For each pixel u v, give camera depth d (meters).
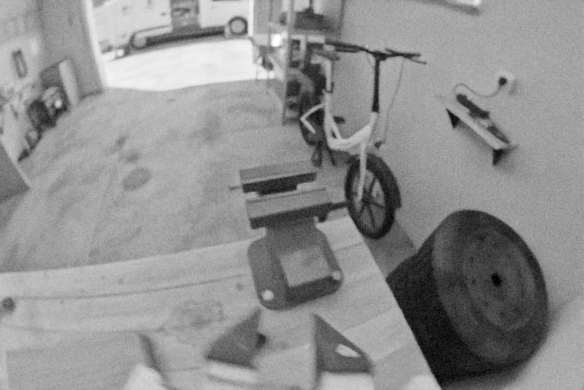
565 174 0.497
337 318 0.328
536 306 0.466
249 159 1.950
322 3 1.957
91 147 1.900
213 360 0.087
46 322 0.206
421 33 1.031
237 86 3.087
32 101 1.708
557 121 0.493
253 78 3.361
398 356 0.284
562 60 0.387
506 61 0.635
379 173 1.172
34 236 1.061
